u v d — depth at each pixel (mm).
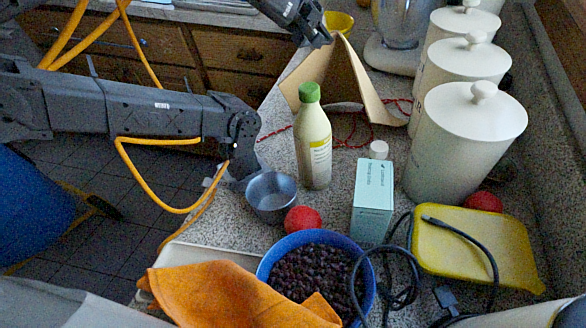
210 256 417
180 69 1220
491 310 373
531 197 487
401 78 723
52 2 1102
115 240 1482
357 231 385
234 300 346
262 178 459
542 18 590
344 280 343
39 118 265
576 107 446
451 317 333
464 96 365
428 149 384
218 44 1077
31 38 1289
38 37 1274
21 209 1200
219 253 417
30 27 1239
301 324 291
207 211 474
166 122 343
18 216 1198
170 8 1009
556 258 394
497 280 320
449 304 339
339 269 354
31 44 1355
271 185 478
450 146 352
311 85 358
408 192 479
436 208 390
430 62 447
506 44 740
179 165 1811
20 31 1306
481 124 335
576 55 454
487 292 388
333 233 369
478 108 349
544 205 444
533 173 492
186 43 1121
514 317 206
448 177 393
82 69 1374
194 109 358
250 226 455
